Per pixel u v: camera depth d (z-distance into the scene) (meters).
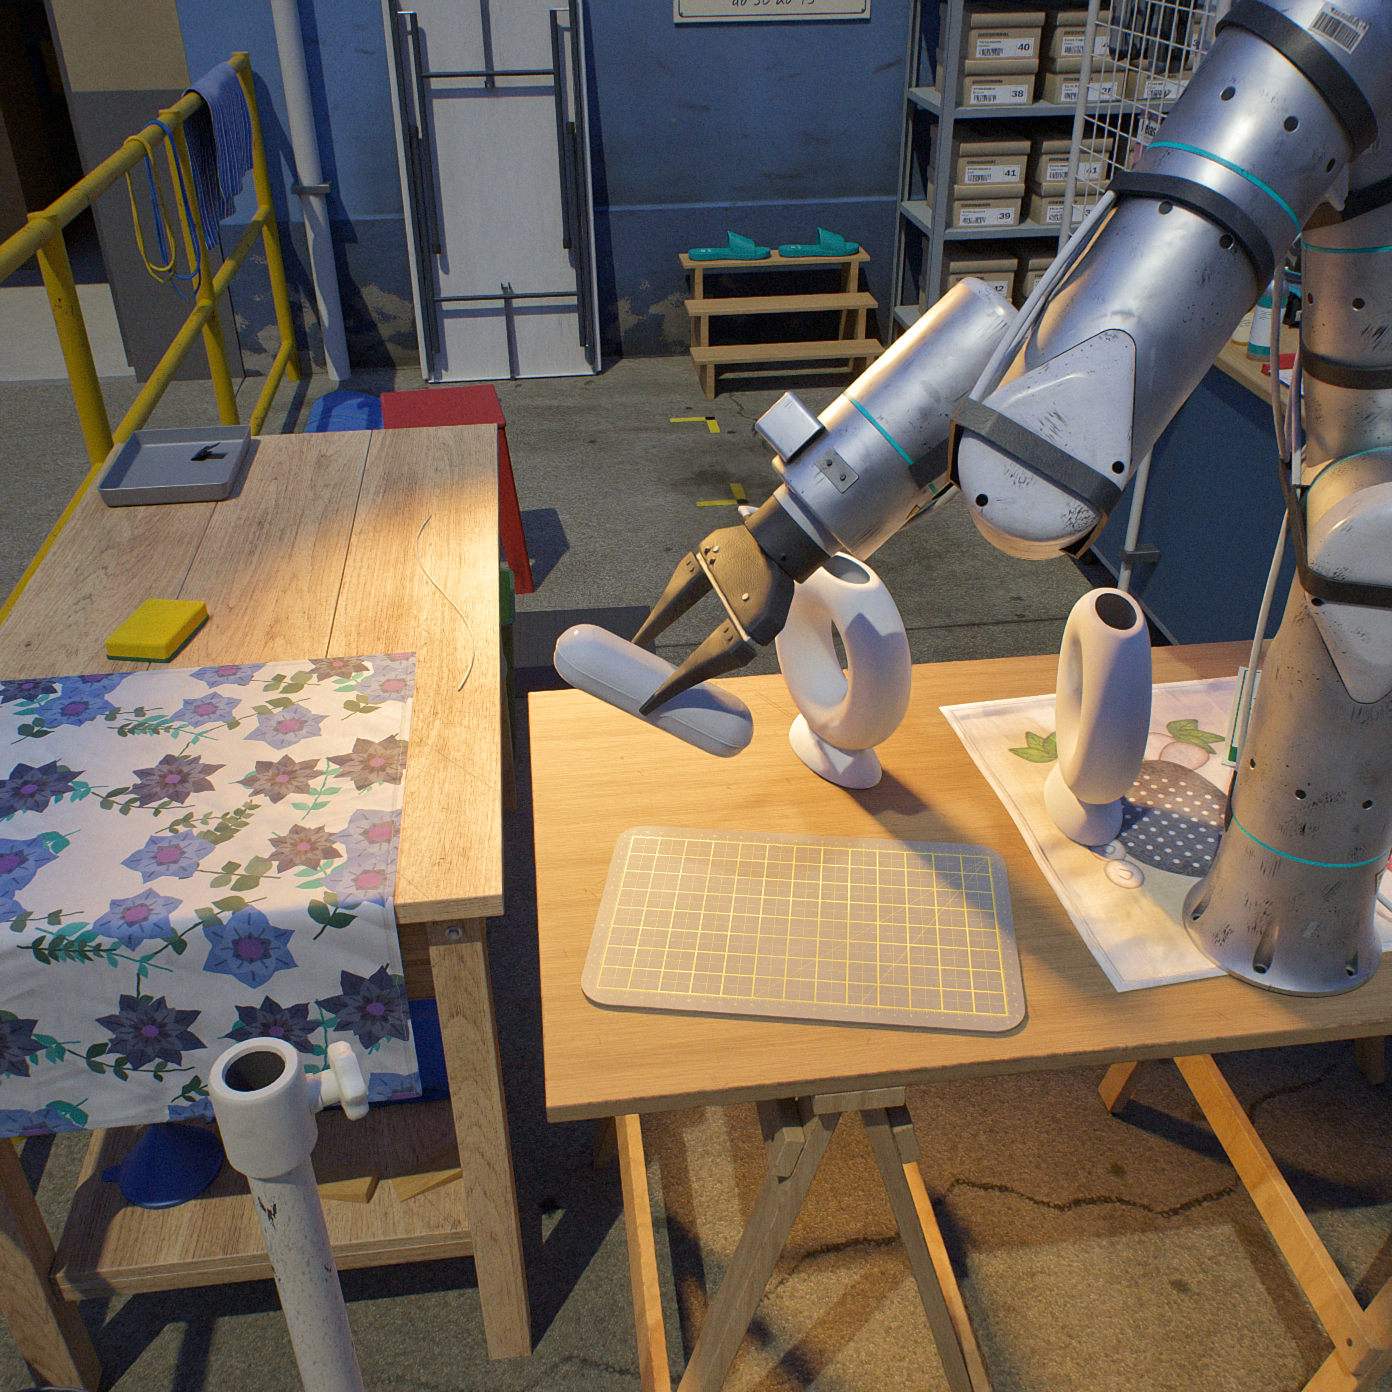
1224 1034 1.082
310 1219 0.719
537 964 2.201
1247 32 0.786
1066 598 3.255
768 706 1.500
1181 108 0.806
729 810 1.339
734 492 3.803
